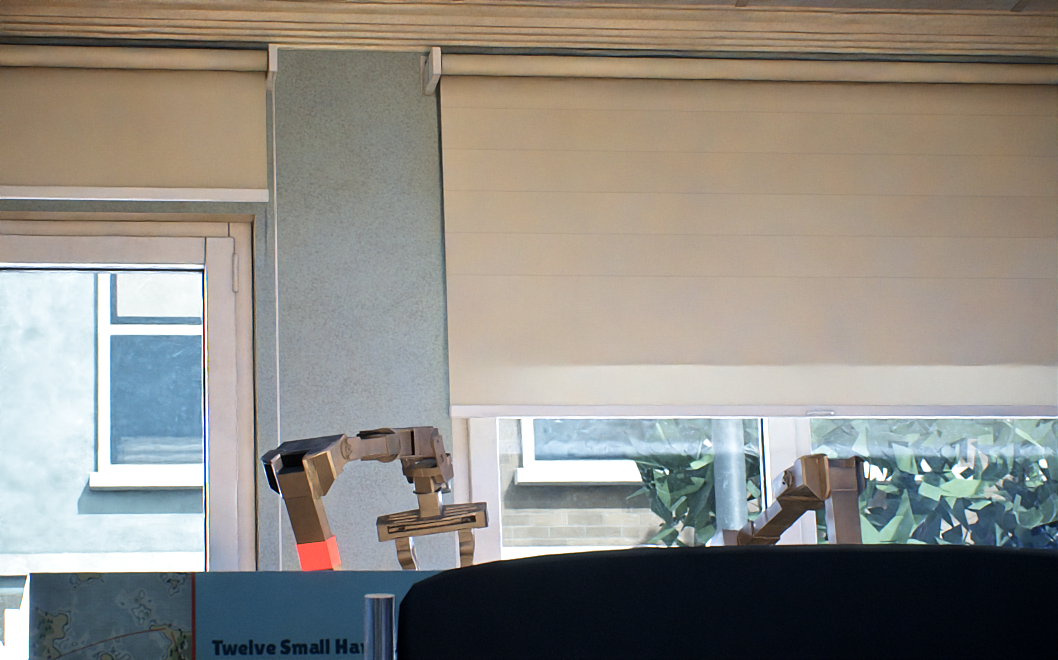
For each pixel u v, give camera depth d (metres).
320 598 1.662
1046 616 1.366
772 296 6.302
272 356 6.216
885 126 6.439
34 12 6.265
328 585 1.665
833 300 6.321
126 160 6.152
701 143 6.364
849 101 6.441
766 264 6.318
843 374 6.286
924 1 6.493
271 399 6.194
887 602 1.354
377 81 6.393
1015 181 6.454
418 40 6.409
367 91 6.385
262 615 1.654
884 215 6.387
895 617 1.355
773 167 6.375
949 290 6.367
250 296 6.295
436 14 6.394
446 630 1.334
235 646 1.647
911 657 1.357
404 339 6.268
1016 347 6.360
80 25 6.292
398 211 6.332
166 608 1.645
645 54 6.496
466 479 6.275
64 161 6.132
